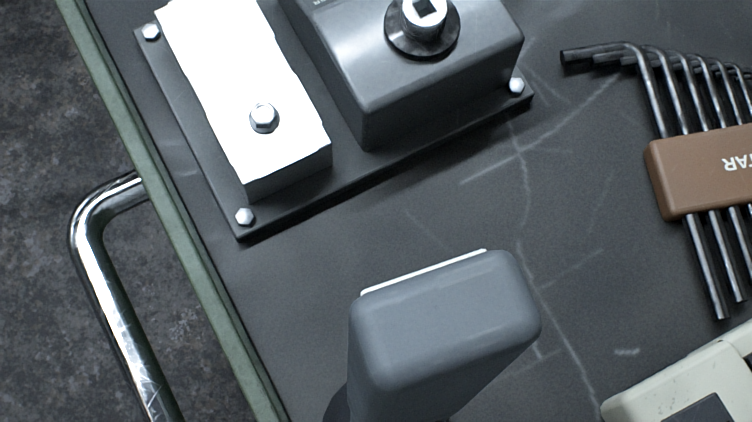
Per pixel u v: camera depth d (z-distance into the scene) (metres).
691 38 0.607
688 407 0.475
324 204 0.566
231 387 1.469
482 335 0.211
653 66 0.587
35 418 1.447
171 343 1.487
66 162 1.573
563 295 0.553
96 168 1.571
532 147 0.581
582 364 0.541
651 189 0.575
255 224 0.548
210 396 1.464
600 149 0.582
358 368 0.233
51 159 1.574
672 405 0.478
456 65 0.519
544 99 0.591
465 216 0.566
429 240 0.561
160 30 0.568
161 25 0.547
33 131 1.588
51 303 1.501
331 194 0.557
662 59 0.587
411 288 0.214
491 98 0.576
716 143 0.565
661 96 0.583
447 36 0.517
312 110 0.533
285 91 0.536
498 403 0.533
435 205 0.568
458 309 0.212
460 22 0.527
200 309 1.505
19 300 1.501
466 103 0.573
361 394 0.256
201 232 0.558
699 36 0.607
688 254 0.563
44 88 1.612
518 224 0.565
